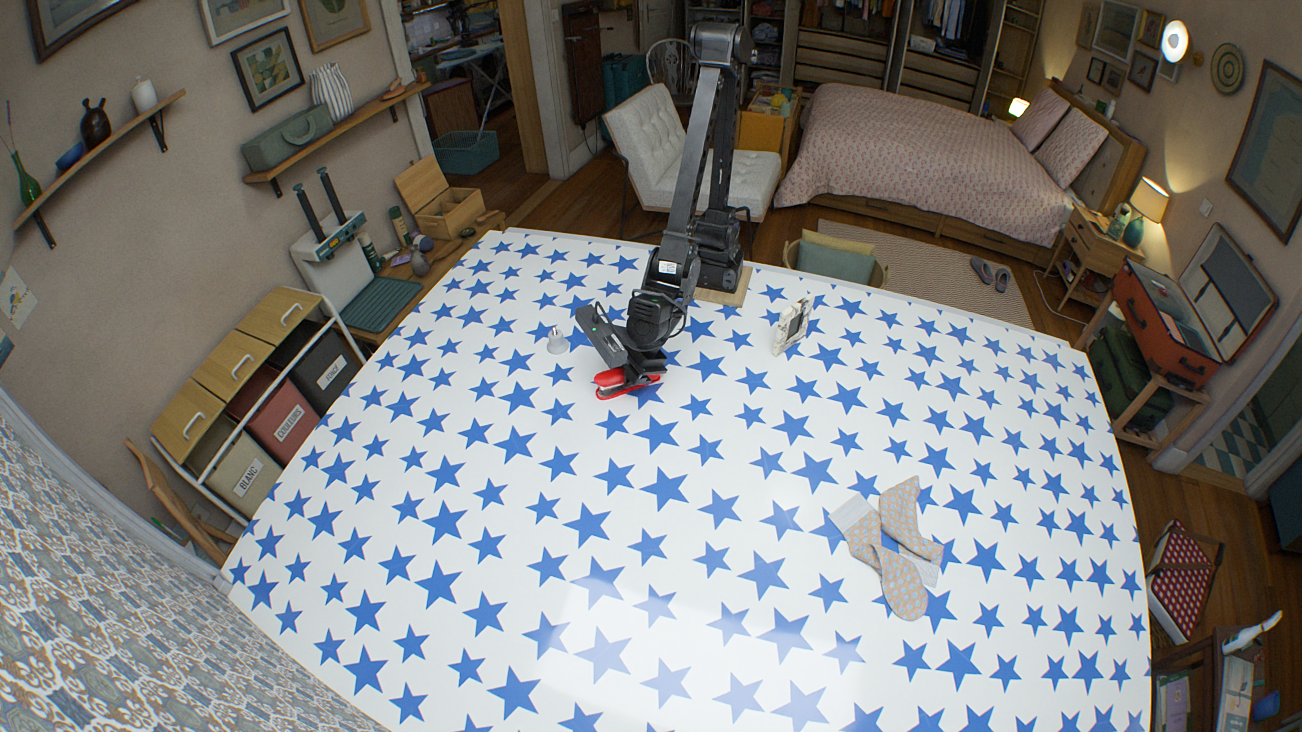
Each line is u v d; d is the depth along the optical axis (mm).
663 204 2369
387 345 1004
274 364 1315
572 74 2846
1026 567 601
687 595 635
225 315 1212
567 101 2979
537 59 2608
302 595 614
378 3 1340
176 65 722
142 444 943
